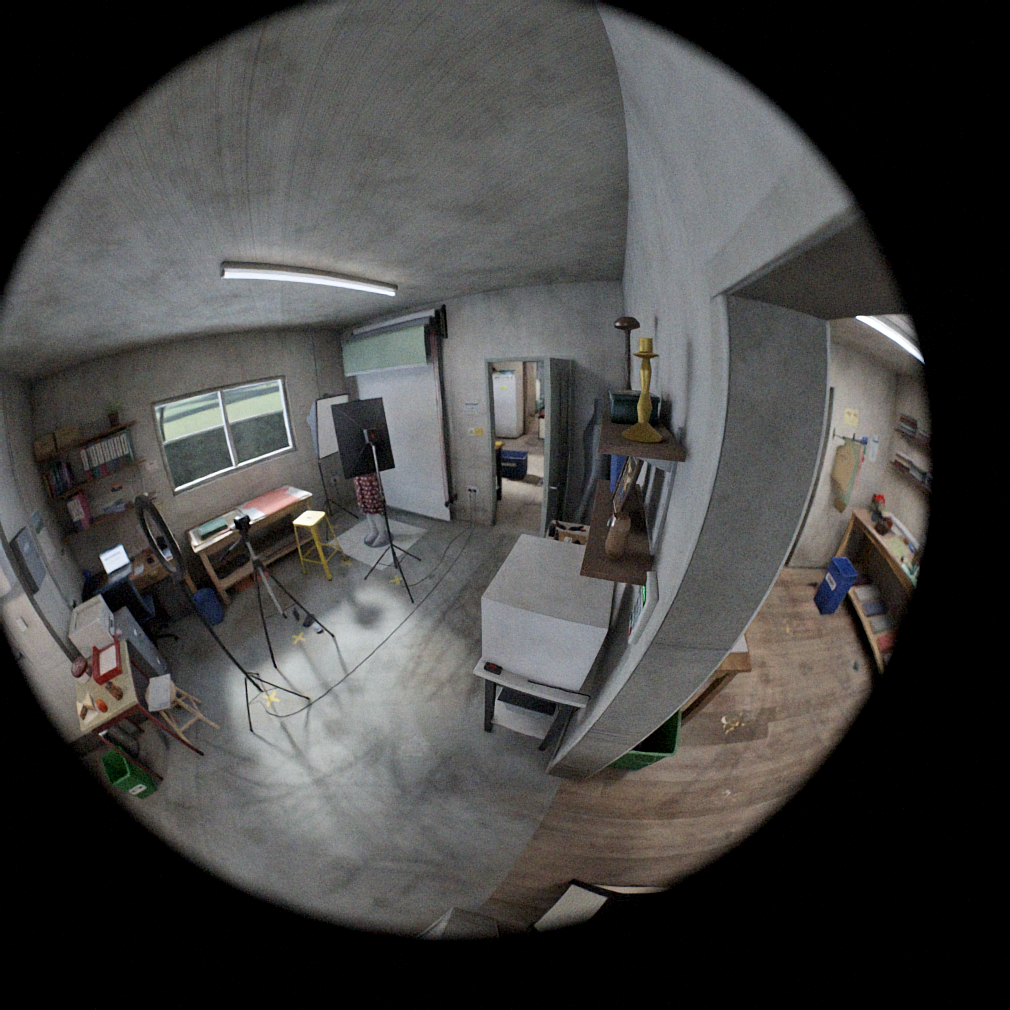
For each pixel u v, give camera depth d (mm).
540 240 1362
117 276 500
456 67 215
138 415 1665
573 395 2541
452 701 1415
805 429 192
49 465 703
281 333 3048
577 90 243
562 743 933
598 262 1612
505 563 974
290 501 2830
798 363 177
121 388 1442
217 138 229
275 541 2943
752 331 213
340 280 1715
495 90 298
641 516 779
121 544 1375
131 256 463
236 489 2788
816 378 160
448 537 3352
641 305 1040
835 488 989
